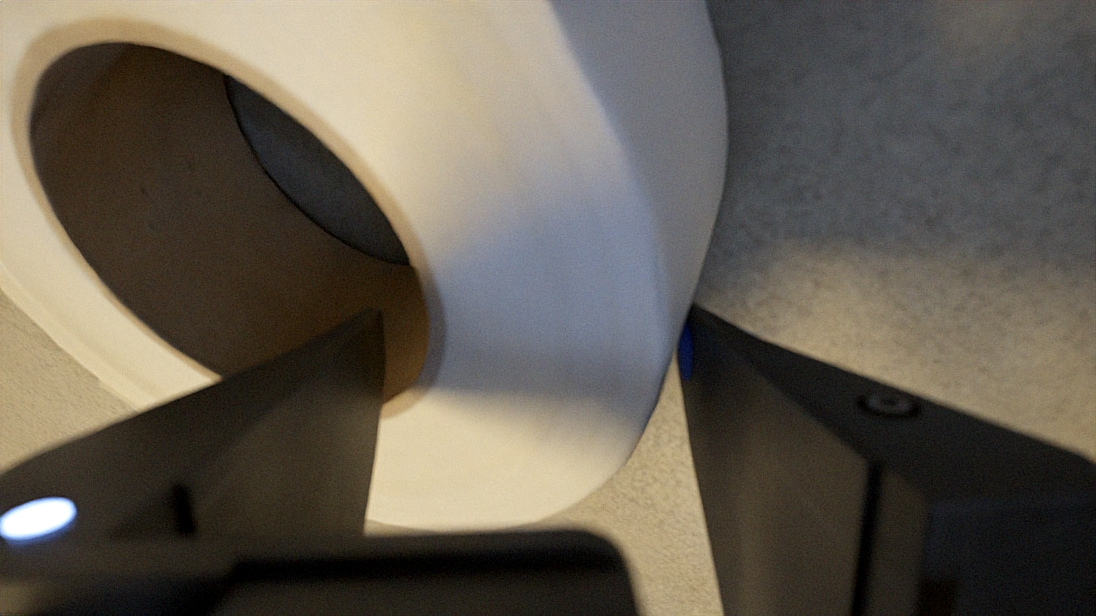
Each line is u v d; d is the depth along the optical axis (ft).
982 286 0.444
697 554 0.759
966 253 0.433
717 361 0.352
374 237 0.597
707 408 0.372
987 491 0.191
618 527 0.775
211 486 0.217
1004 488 0.193
